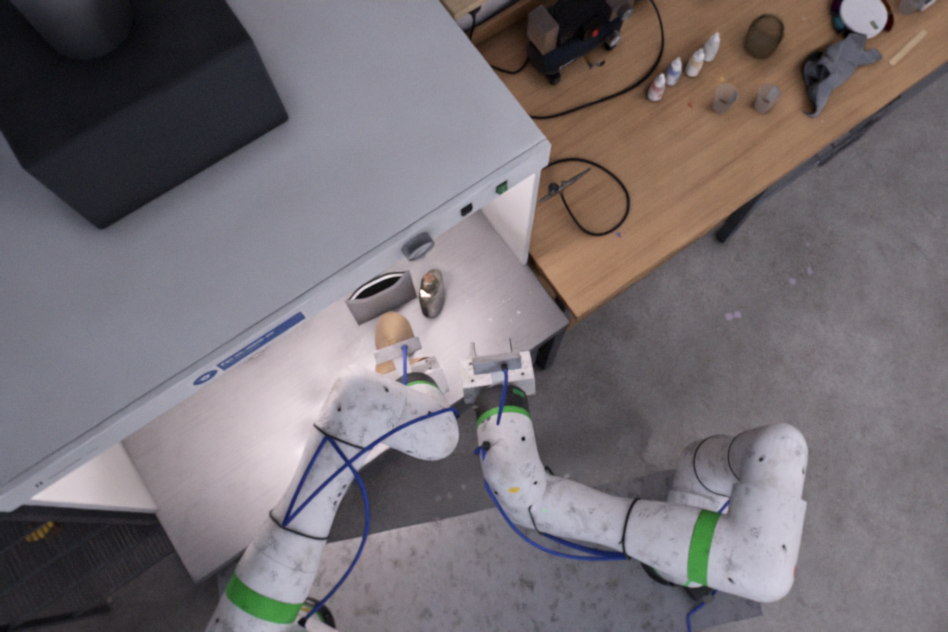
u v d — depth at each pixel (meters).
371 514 2.712
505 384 1.527
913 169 3.130
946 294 2.983
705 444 1.765
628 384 2.859
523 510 1.555
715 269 2.993
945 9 2.288
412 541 2.000
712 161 2.133
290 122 1.391
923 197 3.096
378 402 1.397
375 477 2.747
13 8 1.171
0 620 2.592
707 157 2.136
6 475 1.210
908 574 2.691
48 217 1.331
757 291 2.971
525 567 1.988
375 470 2.532
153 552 2.428
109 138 1.151
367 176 1.365
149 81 1.141
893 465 2.796
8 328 1.275
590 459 2.780
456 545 1.999
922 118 3.196
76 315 1.284
